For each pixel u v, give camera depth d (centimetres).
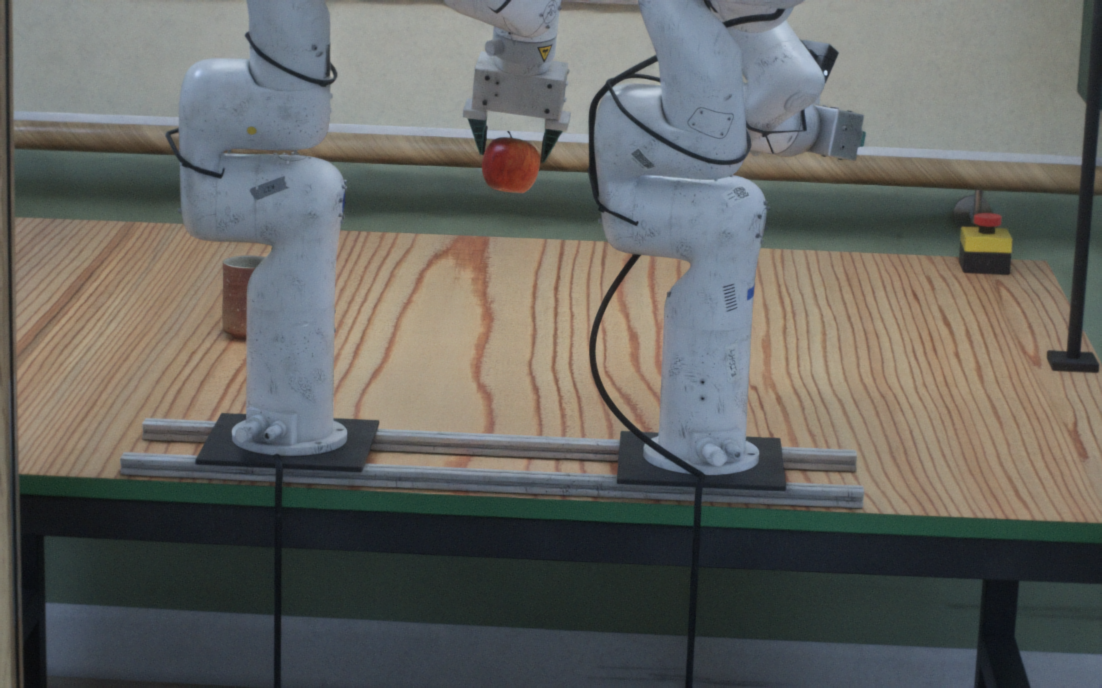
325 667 458.8
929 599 452.4
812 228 438.0
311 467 304.5
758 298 393.3
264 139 298.6
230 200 301.7
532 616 456.4
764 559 306.3
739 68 290.5
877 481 314.3
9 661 245.9
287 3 292.4
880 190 435.9
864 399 346.0
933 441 329.8
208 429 319.1
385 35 433.6
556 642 456.1
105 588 458.9
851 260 417.5
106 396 336.2
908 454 324.5
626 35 431.7
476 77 336.6
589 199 438.5
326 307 306.8
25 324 366.7
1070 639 453.0
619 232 303.5
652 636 455.8
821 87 319.7
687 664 302.5
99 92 438.0
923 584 451.8
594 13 431.1
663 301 389.8
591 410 337.5
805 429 332.8
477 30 432.7
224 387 341.6
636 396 343.9
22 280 389.2
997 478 316.8
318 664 458.8
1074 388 354.0
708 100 289.9
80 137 430.4
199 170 299.7
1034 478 317.2
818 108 332.6
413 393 341.9
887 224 437.2
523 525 306.5
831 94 432.5
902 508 305.3
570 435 327.4
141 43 435.7
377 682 459.1
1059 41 428.6
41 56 437.0
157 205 442.2
